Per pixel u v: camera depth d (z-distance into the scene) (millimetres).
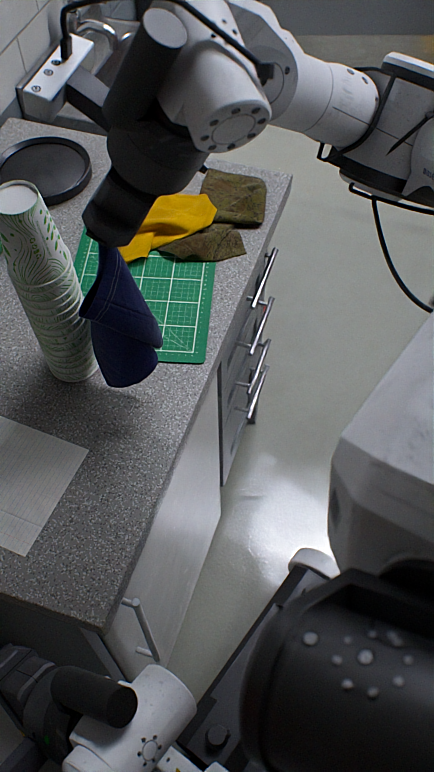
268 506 1874
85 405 996
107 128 619
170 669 1640
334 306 2276
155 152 581
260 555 1796
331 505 484
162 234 1178
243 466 1945
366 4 2667
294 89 582
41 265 801
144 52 494
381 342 2188
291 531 1832
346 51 2823
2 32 1331
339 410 2046
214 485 1582
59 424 978
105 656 1028
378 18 2711
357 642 338
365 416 456
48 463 942
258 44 584
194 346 1050
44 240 780
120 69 523
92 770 576
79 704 608
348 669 326
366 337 2200
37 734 662
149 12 488
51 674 703
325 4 2668
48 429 974
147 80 514
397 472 394
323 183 2626
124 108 541
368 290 2314
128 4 1811
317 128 640
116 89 533
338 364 2141
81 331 938
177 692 634
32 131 1365
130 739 598
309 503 1877
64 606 832
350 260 2394
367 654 329
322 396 2075
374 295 2300
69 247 1179
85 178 1254
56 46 1507
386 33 2761
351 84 635
